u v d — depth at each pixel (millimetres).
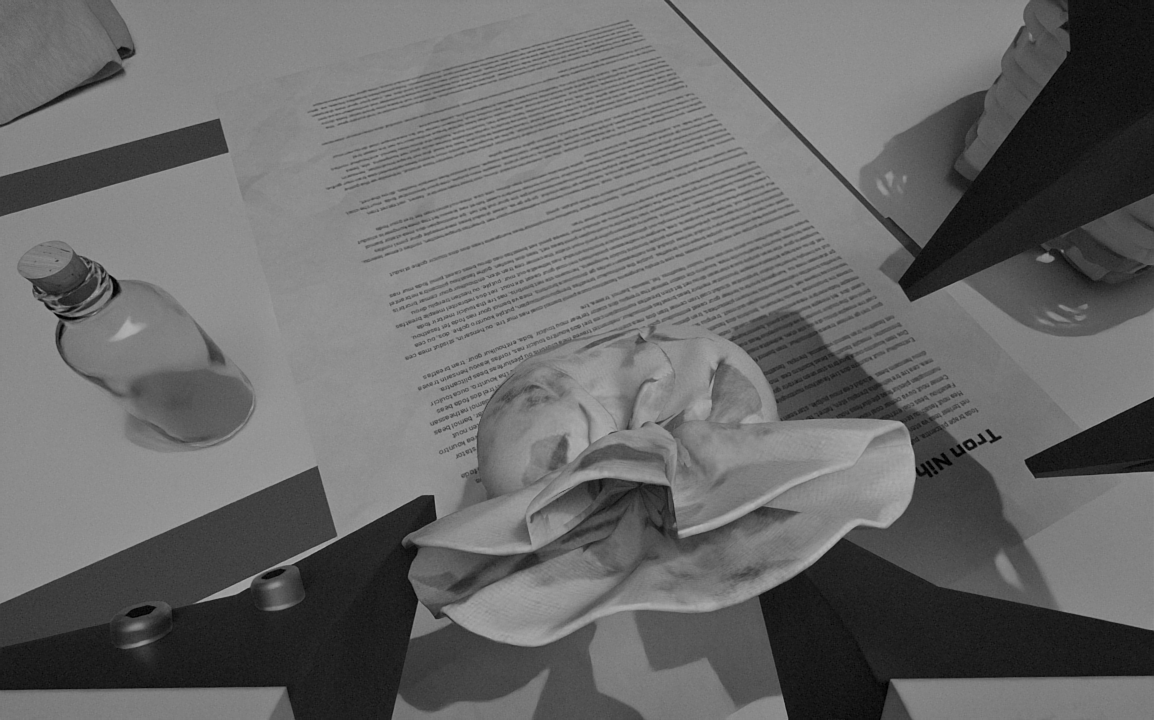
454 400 280
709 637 231
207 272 317
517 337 298
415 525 113
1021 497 261
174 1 441
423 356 292
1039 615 78
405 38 422
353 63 406
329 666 75
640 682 223
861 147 372
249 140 367
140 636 73
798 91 399
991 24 441
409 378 286
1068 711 62
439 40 420
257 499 256
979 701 63
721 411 128
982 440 274
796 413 279
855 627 76
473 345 295
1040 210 108
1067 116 101
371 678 89
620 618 234
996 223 108
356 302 307
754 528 94
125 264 318
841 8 449
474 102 388
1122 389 289
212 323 301
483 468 143
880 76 408
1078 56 101
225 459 265
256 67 404
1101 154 99
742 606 237
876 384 288
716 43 424
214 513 253
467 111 383
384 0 445
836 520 83
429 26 430
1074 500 260
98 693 64
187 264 319
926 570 245
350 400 280
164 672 69
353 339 296
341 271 317
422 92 392
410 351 293
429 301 308
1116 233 289
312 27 427
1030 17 278
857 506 93
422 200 344
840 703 78
